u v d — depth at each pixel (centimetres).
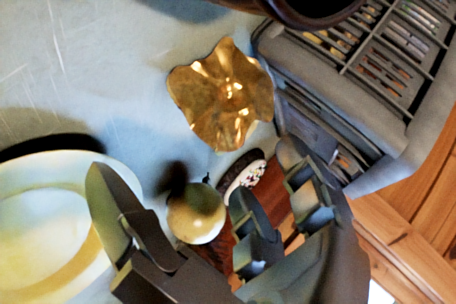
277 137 50.4
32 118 12.2
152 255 8.9
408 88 18.1
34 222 16.2
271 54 21.1
